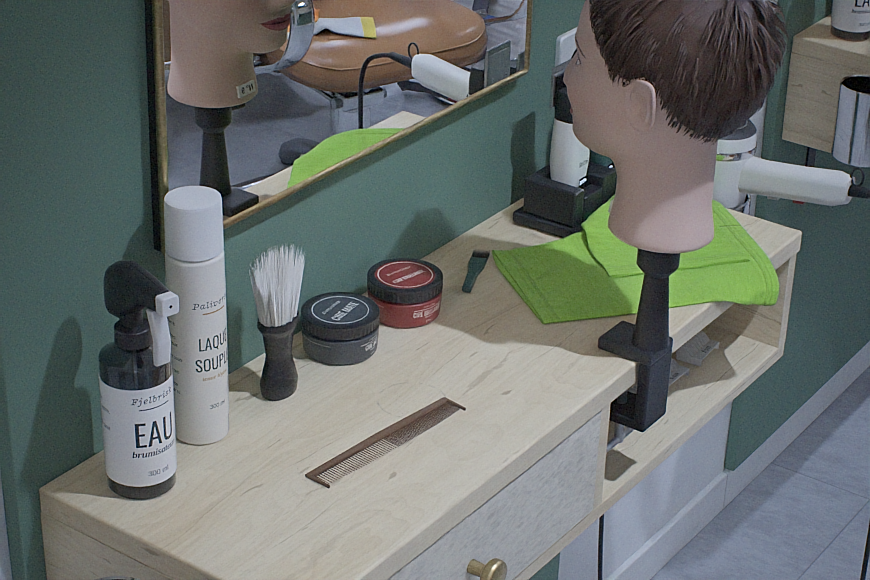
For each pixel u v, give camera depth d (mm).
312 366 1815
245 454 1673
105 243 1597
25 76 1457
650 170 1719
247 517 1585
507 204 2152
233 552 1540
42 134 1493
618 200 1765
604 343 1851
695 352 2141
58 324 1577
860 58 2650
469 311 1923
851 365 3407
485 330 1888
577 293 1956
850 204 3122
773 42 1648
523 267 2005
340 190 1866
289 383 1755
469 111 2023
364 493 1623
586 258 2028
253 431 1708
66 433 1627
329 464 1655
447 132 1999
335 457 1665
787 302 2153
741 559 2944
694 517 2967
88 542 1599
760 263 2031
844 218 3117
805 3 2710
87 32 1500
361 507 1604
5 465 1587
